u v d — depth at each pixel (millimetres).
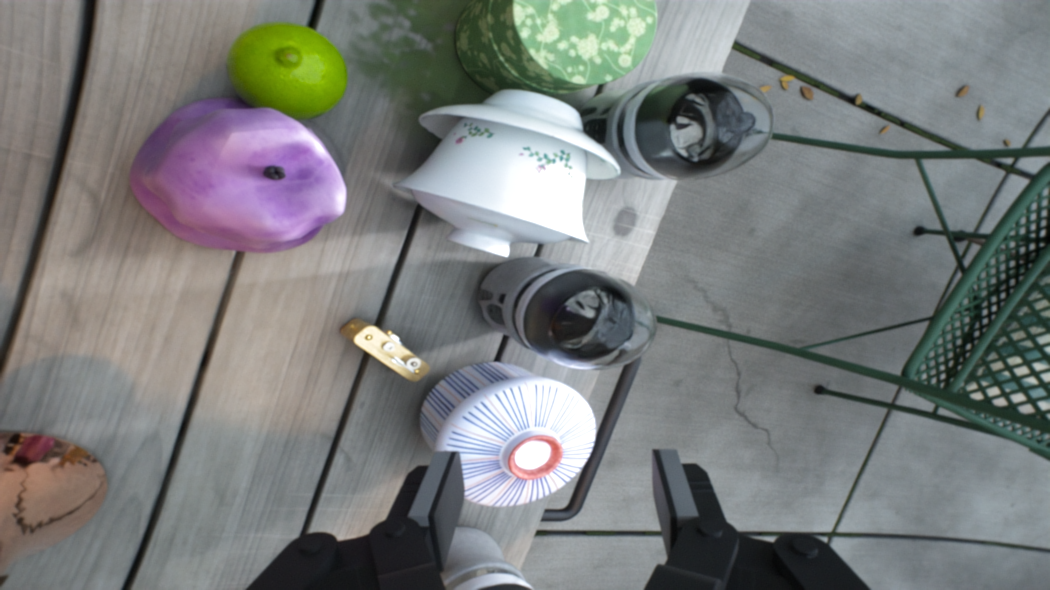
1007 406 693
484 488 358
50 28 296
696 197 1147
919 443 1632
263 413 379
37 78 297
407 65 358
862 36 1199
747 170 1177
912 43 1251
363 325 363
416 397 416
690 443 1308
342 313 381
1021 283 750
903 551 1728
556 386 366
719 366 1282
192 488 374
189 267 342
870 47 1214
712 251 1196
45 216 321
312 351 380
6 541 288
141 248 330
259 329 365
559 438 364
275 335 369
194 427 365
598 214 433
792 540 141
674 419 1272
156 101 316
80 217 316
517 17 293
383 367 401
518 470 354
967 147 1400
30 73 296
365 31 345
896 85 1267
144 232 329
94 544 361
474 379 383
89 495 341
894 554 1715
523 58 308
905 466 1635
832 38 1172
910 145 1329
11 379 324
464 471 351
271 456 388
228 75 296
